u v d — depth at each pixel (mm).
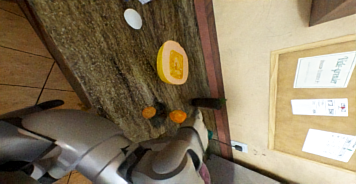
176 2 451
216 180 539
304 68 309
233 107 522
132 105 297
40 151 110
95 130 126
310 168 426
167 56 311
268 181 496
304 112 352
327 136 342
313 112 338
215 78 513
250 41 372
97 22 234
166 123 404
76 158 101
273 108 398
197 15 442
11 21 607
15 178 168
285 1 289
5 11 592
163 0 392
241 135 563
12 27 609
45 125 109
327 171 395
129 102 290
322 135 348
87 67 220
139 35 315
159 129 376
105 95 246
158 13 373
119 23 270
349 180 366
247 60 402
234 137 598
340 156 343
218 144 671
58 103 731
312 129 358
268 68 373
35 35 671
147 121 336
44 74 699
